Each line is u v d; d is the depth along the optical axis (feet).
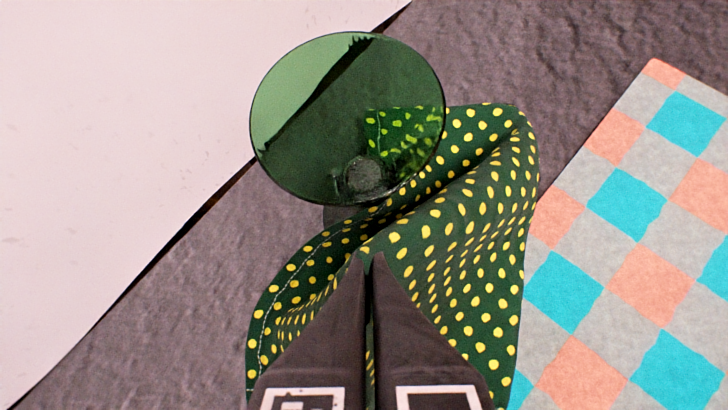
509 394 0.785
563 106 0.989
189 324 0.913
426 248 0.541
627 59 1.012
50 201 0.689
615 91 0.988
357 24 1.063
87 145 0.683
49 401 0.890
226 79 0.813
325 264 0.909
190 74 0.745
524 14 1.084
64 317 0.853
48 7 0.527
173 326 0.915
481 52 1.060
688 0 1.048
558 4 1.083
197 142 0.863
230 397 0.856
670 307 0.817
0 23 0.502
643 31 1.032
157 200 0.879
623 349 0.802
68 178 0.691
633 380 0.784
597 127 0.953
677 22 1.031
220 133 0.895
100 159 0.717
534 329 0.830
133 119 0.718
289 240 0.951
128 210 0.832
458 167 0.942
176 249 0.972
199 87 0.777
